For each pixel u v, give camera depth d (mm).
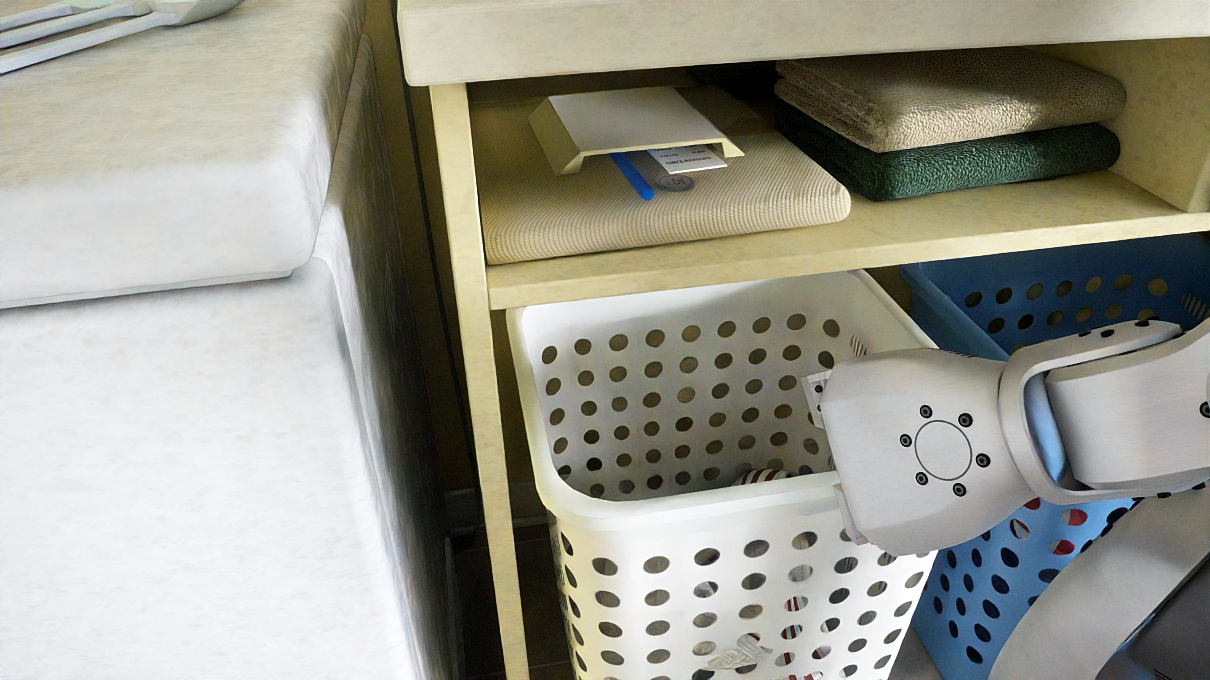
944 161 560
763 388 1099
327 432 435
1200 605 349
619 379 1248
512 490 1308
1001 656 464
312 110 434
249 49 520
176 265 369
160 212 355
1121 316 1147
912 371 337
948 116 547
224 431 423
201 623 490
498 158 584
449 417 1228
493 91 797
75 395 397
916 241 522
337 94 525
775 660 867
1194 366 256
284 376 413
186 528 451
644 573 732
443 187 446
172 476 432
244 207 361
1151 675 381
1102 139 589
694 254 513
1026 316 1333
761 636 821
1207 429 255
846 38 411
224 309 391
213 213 360
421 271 1096
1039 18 424
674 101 633
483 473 553
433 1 381
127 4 608
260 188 359
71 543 442
